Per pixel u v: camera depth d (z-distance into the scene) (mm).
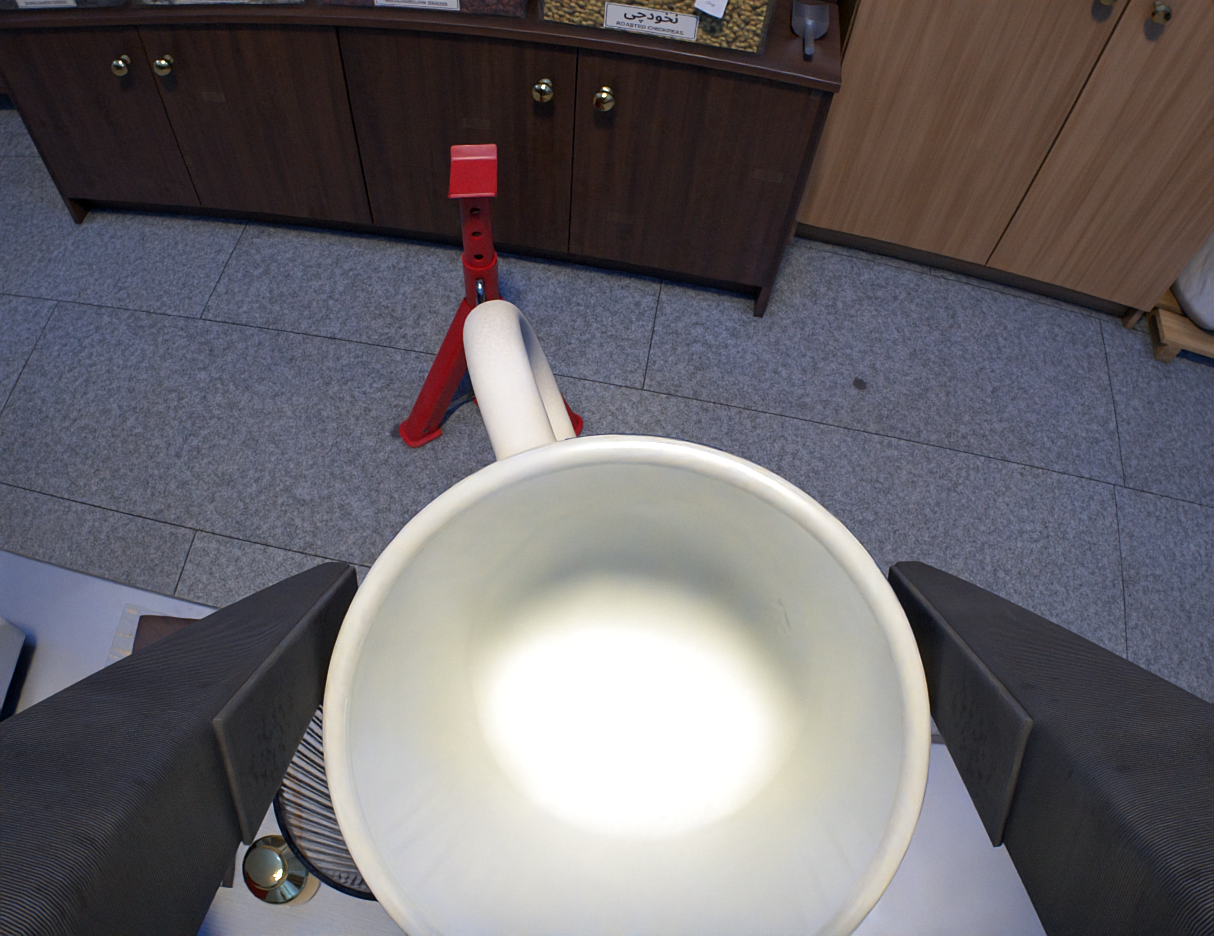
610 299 1644
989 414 1581
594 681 200
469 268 1217
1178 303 1662
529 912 141
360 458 1468
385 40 1209
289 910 368
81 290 1607
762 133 1262
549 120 1312
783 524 129
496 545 168
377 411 1510
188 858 80
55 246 1660
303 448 1471
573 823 189
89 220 1694
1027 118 1310
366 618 121
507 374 133
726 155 1315
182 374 1526
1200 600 1429
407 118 1346
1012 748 89
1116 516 1499
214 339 1563
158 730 84
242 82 1307
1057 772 79
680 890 157
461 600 172
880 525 1464
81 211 1677
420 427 1457
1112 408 1610
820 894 124
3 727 81
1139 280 1557
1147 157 1300
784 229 1432
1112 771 73
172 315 1587
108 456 1443
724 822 183
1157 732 79
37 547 1356
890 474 1509
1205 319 1576
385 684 137
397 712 143
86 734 81
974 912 384
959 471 1521
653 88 1225
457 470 1468
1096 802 71
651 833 189
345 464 1461
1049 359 1652
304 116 1365
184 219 1698
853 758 141
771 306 1659
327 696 121
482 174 1091
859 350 1626
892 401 1579
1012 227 1532
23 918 54
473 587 177
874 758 129
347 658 121
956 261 1709
